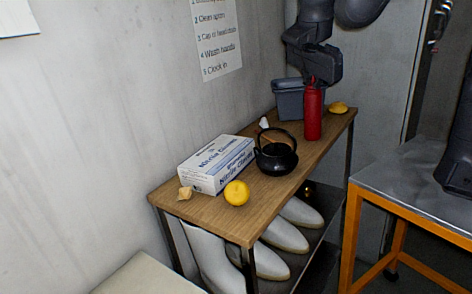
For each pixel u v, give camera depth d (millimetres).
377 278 1397
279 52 1176
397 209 739
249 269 607
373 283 1376
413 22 912
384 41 984
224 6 847
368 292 1338
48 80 509
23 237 525
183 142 821
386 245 1567
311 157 805
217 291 865
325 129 959
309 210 1108
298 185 718
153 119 717
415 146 952
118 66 612
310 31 674
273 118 1106
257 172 771
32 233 537
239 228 586
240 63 968
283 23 1156
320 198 1264
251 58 1018
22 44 468
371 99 1100
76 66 542
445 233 651
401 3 908
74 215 597
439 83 1740
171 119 766
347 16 572
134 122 673
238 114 1020
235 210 640
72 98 548
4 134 472
